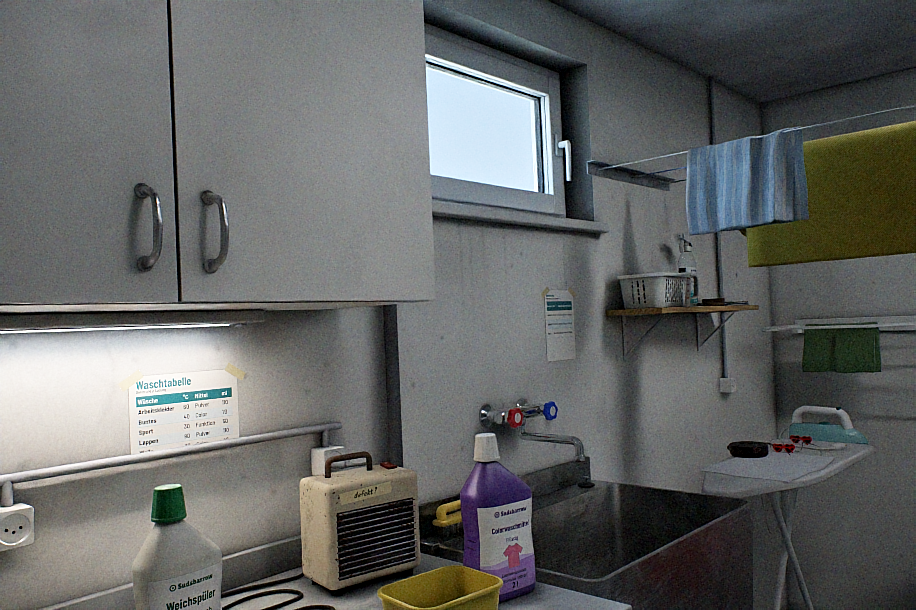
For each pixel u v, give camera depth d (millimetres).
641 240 2645
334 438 1619
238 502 1444
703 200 2189
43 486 1195
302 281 1164
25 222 881
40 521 1189
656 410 2666
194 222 1037
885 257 3193
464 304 1946
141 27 995
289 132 1160
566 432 2255
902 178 2034
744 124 3382
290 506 1529
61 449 1217
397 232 1317
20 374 1178
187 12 1044
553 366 2222
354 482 1364
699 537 1718
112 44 966
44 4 909
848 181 2123
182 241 1022
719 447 3032
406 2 1360
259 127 1120
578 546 2093
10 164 873
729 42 2718
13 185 874
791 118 3444
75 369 1238
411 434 1786
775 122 3492
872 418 3235
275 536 1500
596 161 2402
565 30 2353
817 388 3384
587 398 2347
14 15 884
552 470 2173
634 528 2200
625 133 2598
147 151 993
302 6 1189
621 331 2517
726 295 3153
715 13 2450
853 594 3297
